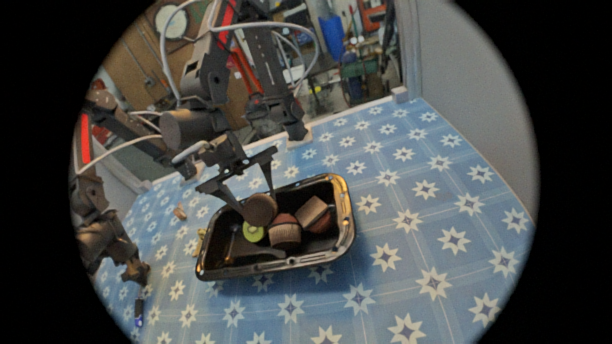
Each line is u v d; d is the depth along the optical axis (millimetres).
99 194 358
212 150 270
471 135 400
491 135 336
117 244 387
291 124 597
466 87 365
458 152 409
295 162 586
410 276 294
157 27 2001
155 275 479
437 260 294
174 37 2116
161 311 399
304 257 300
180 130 293
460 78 373
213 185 359
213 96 332
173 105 2179
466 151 403
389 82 2457
